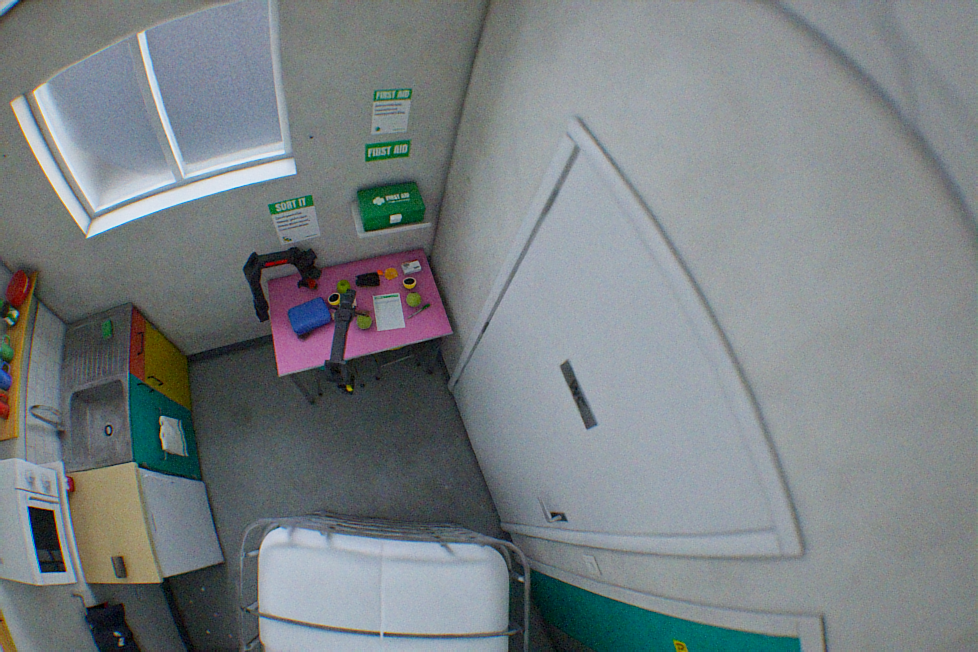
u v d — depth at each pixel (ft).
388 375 8.363
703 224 1.939
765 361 1.719
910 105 0.465
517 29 2.976
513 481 6.077
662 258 2.260
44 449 2.556
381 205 5.117
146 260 4.177
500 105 3.688
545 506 5.044
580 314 3.355
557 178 3.101
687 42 1.568
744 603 1.849
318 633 2.889
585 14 2.167
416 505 7.202
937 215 0.665
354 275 6.582
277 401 7.394
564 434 4.101
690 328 2.223
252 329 7.218
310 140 4.083
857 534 1.100
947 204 0.602
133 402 4.134
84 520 2.742
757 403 1.800
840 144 1.030
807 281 1.398
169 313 5.444
